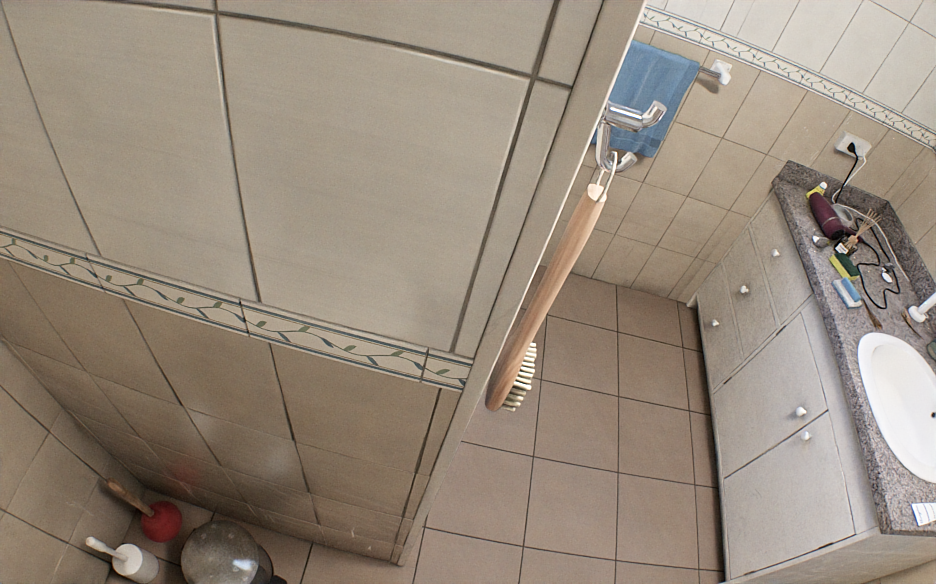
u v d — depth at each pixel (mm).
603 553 1613
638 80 1588
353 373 576
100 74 316
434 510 1611
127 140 362
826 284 1466
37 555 903
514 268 403
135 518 1358
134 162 379
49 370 805
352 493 942
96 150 374
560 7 253
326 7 269
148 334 602
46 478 931
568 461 1820
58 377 821
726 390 1907
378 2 264
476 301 445
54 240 483
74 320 619
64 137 367
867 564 1227
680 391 2123
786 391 1535
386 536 1184
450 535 1567
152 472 1217
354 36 284
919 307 1461
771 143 1757
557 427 1904
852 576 1350
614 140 1772
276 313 508
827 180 1796
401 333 499
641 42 1515
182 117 339
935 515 956
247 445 847
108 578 1220
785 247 1734
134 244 463
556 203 349
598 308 2338
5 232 488
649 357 2211
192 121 341
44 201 435
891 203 1797
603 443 1895
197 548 1125
